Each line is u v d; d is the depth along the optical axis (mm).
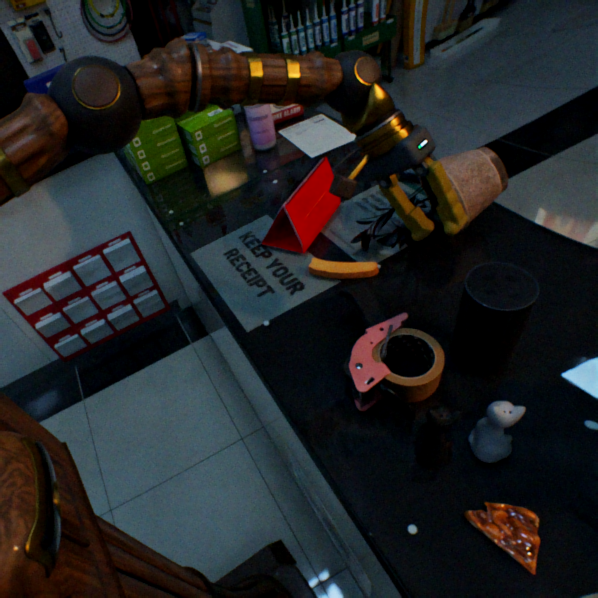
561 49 3196
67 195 1696
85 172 1669
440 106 3151
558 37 3317
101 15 2600
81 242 1847
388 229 885
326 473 584
